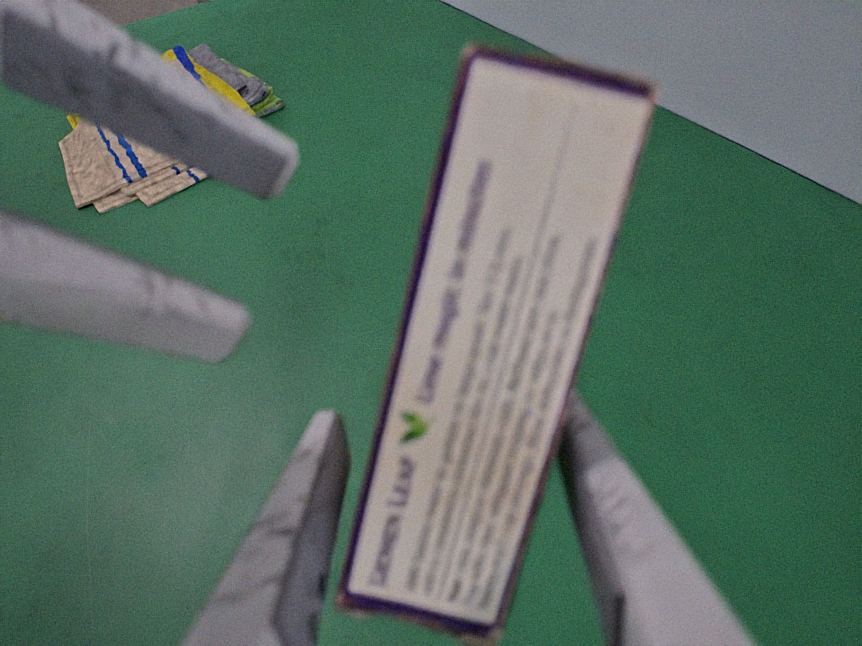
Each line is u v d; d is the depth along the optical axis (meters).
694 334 0.459
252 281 0.501
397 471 0.082
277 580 0.071
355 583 0.086
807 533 0.353
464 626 0.087
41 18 0.082
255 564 0.074
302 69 0.761
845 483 0.375
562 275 0.076
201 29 0.849
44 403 0.420
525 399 0.079
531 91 0.072
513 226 0.075
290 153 0.100
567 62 0.073
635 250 0.524
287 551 0.076
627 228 0.544
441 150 0.074
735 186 0.587
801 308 0.476
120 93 0.090
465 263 0.076
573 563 0.343
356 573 0.086
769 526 0.357
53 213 0.566
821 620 0.321
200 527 0.359
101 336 0.078
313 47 0.804
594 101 0.071
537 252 0.075
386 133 0.656
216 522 0.361
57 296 0.069
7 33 0.082
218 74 0.682
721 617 0.059
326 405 0.418
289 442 0.398
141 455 0.392
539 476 0.082
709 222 0.549
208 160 0.100
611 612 0.068
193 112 0.092
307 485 0.088
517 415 0.080
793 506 0.365
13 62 0.086
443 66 0.763
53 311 0.072
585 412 0.097
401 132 0.657
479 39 0.817
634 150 0.072
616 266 0.510
